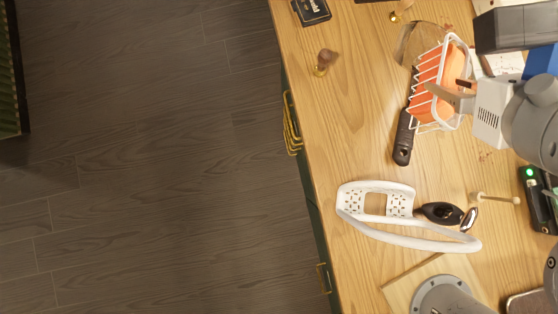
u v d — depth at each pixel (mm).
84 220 1382
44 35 1467
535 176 468
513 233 500
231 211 1390
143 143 1417
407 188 450
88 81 1444
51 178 1400
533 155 193
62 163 1407
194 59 1454
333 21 533
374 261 496
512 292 491
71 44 1463
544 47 190
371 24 533
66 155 1410
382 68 526
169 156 1412
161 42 1462
